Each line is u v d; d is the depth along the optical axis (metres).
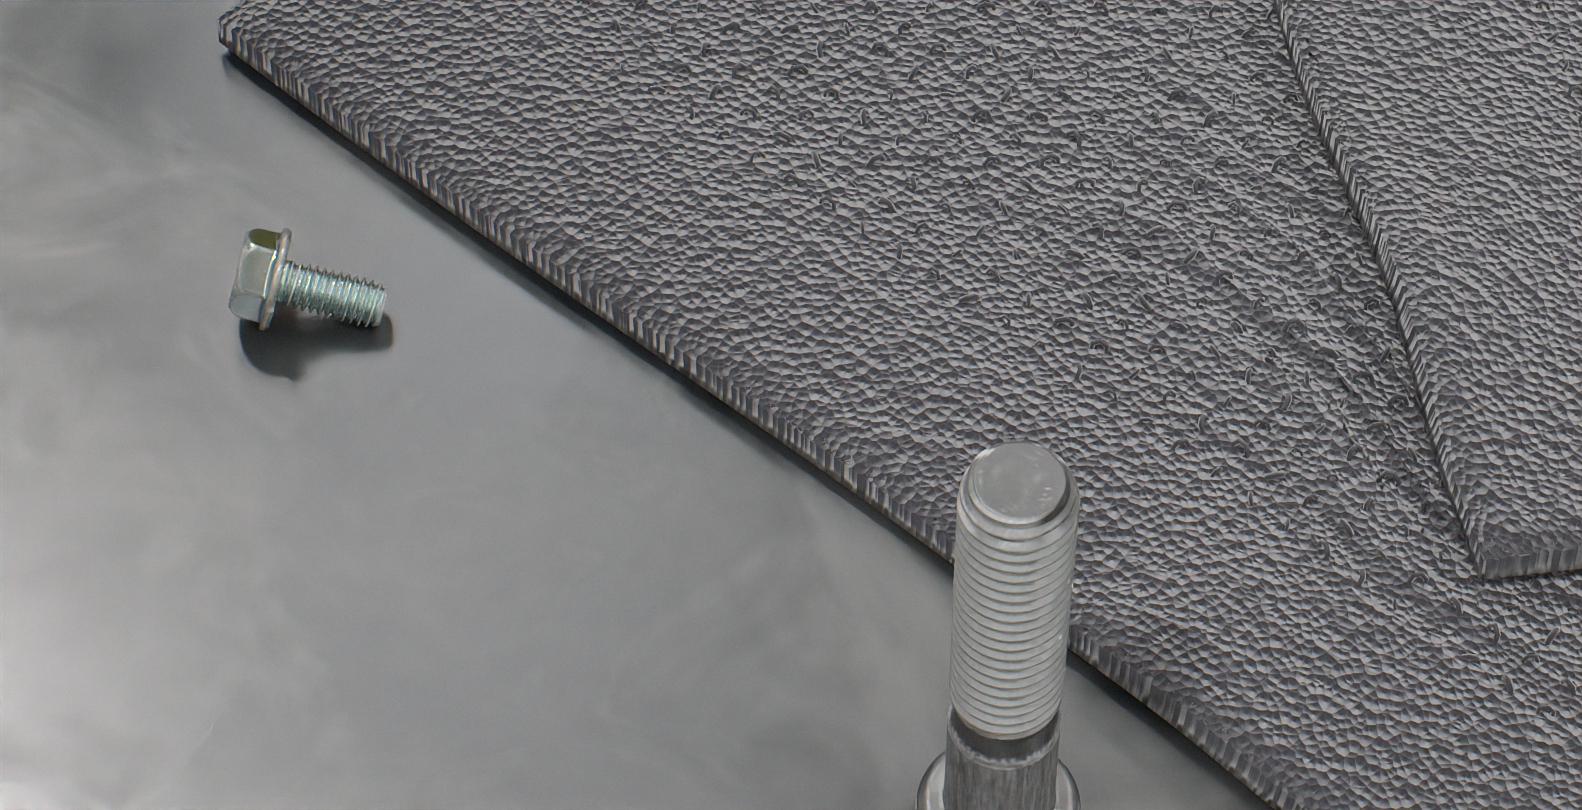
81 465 0.448
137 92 0.486
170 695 0.429
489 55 0.490
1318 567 0.454
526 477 0.455
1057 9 0.507
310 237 0.474
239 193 0.477
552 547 0.449
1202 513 0.456
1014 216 0.484
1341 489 0.462
